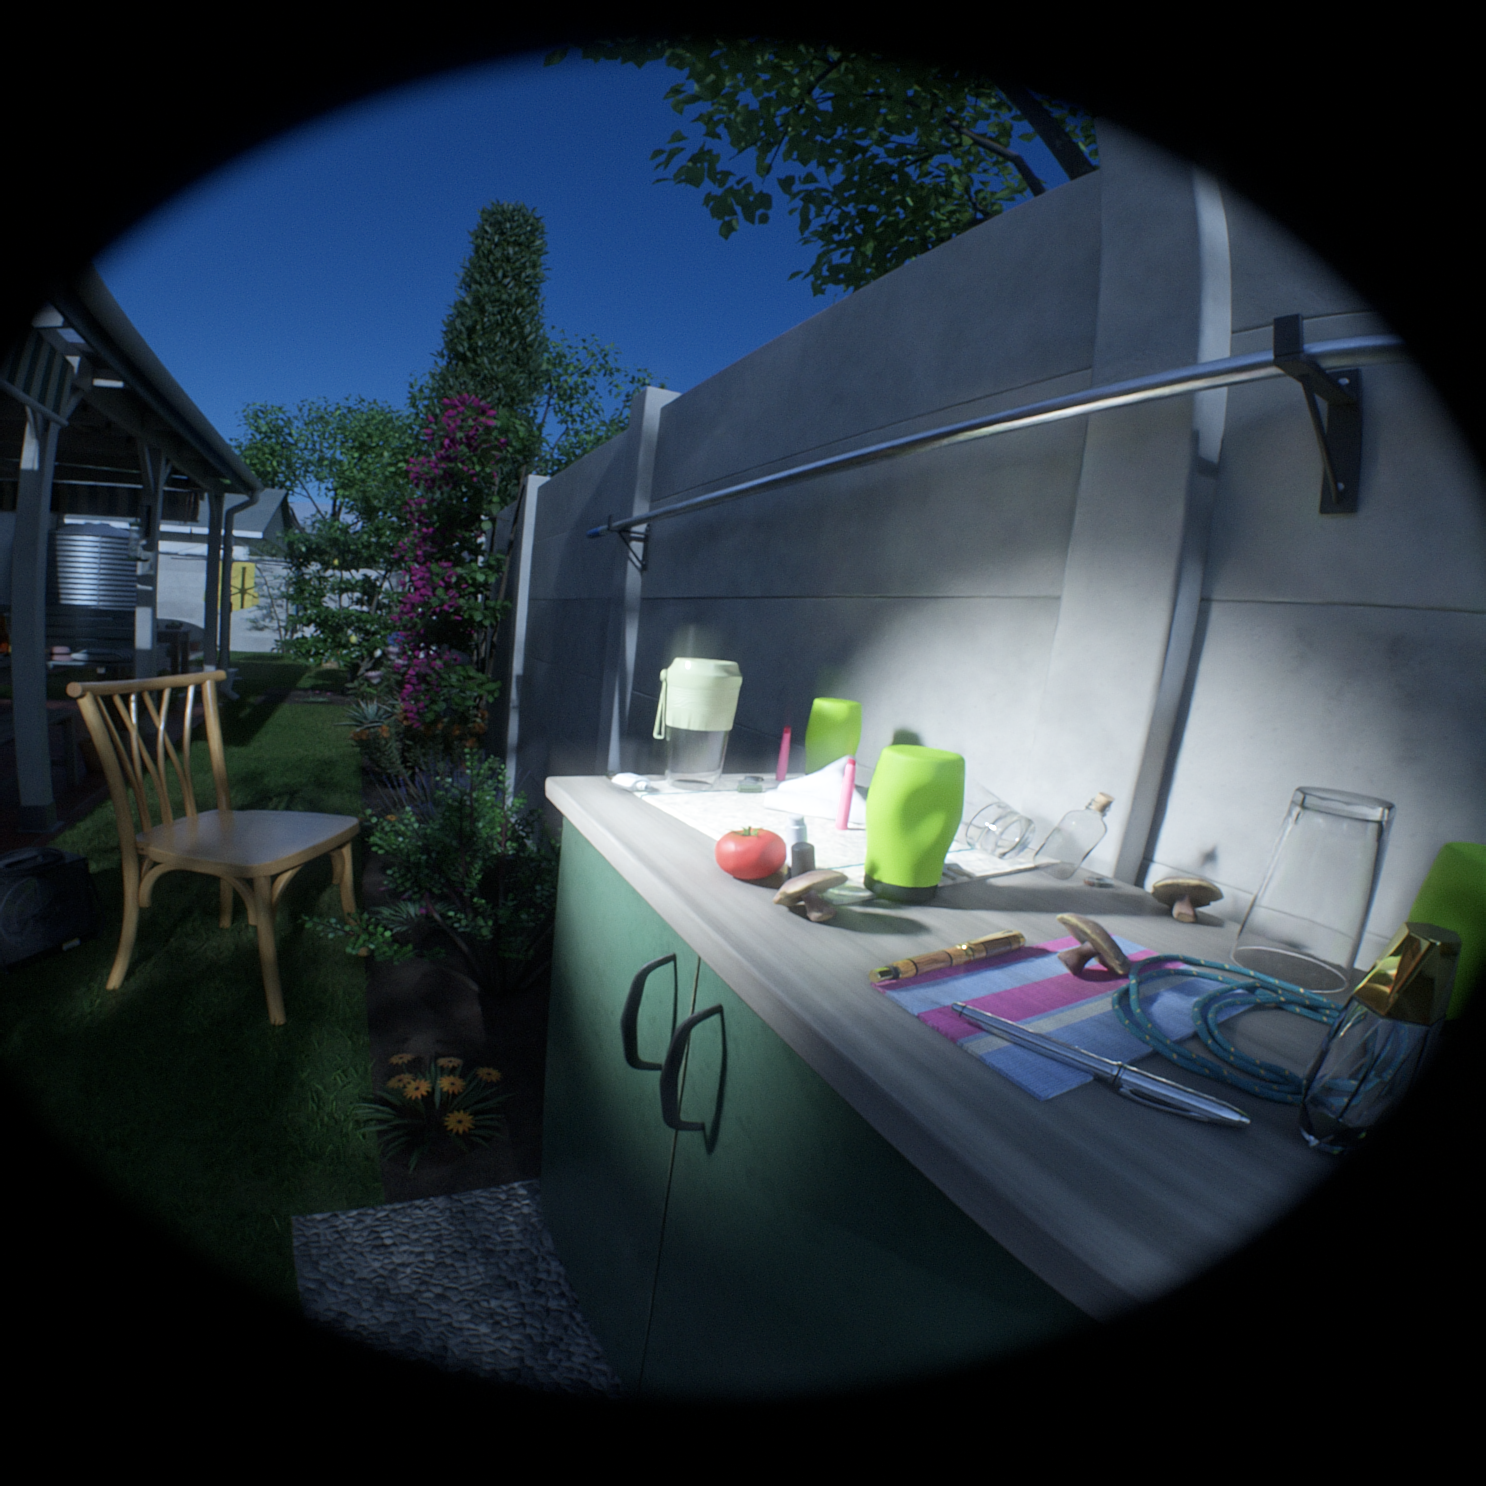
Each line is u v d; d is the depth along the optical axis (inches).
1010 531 33.30
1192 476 23.82
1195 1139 10.67
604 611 89.17
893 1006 15.17
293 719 218.82
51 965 62.75
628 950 26.03
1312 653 21.70
